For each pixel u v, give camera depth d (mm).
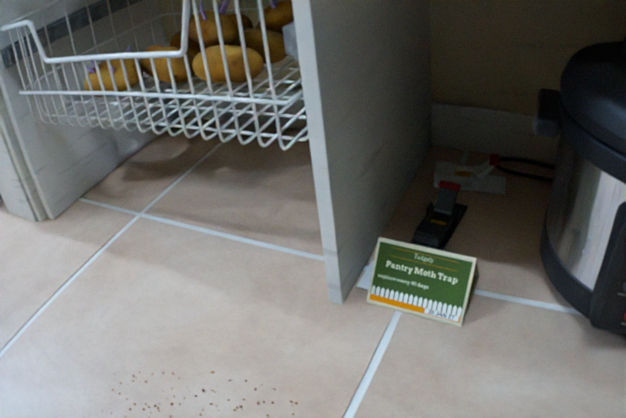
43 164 797
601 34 673
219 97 520
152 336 598
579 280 517
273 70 978
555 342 527
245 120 1066
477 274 620
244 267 691
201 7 697
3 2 631
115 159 966
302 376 534
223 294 651
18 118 725
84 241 778
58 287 687
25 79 721
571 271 528
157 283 679
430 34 789
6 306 657
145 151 1020
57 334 607
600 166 435
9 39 666
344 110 516
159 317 625
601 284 454
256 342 580
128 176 940
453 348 543
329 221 543
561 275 546
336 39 468
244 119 1066
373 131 608
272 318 609
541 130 503
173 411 505
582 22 677
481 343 543
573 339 526
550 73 750
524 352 524
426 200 778
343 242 579
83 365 562
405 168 772
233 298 643
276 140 991
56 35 738
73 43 774
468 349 539
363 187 609
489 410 471
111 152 952
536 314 566
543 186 778
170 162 966
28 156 762
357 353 553
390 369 530
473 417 467
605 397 454
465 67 812
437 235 668
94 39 818
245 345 577
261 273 678
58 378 544
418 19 712
